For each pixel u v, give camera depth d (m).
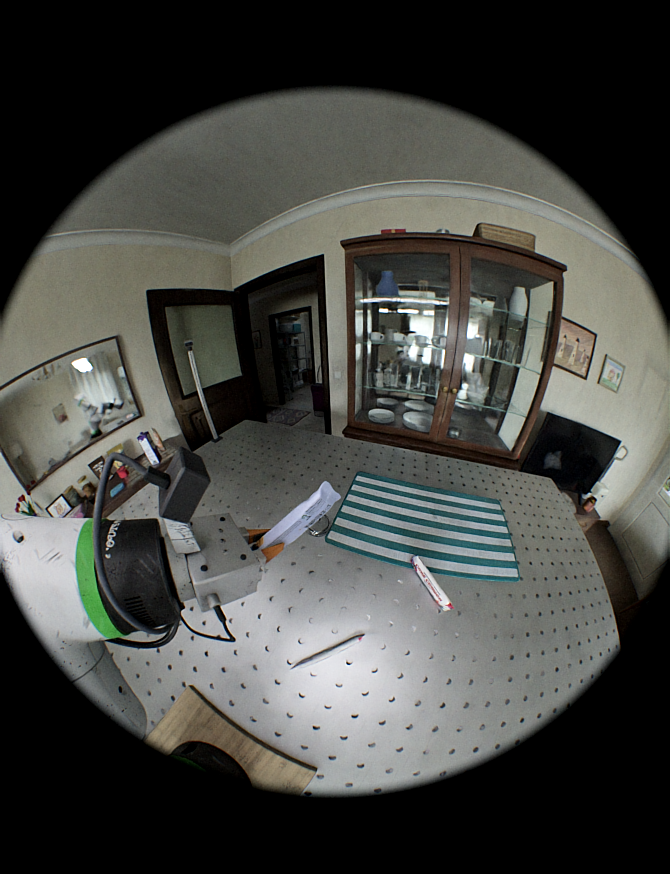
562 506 0.339
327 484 0.198
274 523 0.469
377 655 0.182
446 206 0.393
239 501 0.536
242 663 0.154
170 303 0.758
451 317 0.594
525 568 0.240
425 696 0.091
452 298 0.545
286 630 0.230
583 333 0.337
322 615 0.261
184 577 0.088
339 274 0.952
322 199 0.570
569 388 0.569
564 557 0.198
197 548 0.109
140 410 0.890
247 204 0.505
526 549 0.286
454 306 0.561
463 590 0.260
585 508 0.501
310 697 0.113
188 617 0.206
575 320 0.346
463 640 0.166
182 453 0.100
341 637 0.220
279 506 0.524
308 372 5.574
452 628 0.196
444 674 0.119
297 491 0.581
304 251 0.914
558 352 0.524
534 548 0.273
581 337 0.360
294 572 0.347
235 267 1.147
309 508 0.190
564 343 0.468
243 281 1.215
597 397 0.421
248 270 1.134
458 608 0.229
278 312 2.916
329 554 0.389
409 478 0.610
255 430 0.993
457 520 0.427
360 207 0.590
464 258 0.412
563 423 0.561
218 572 0.103
